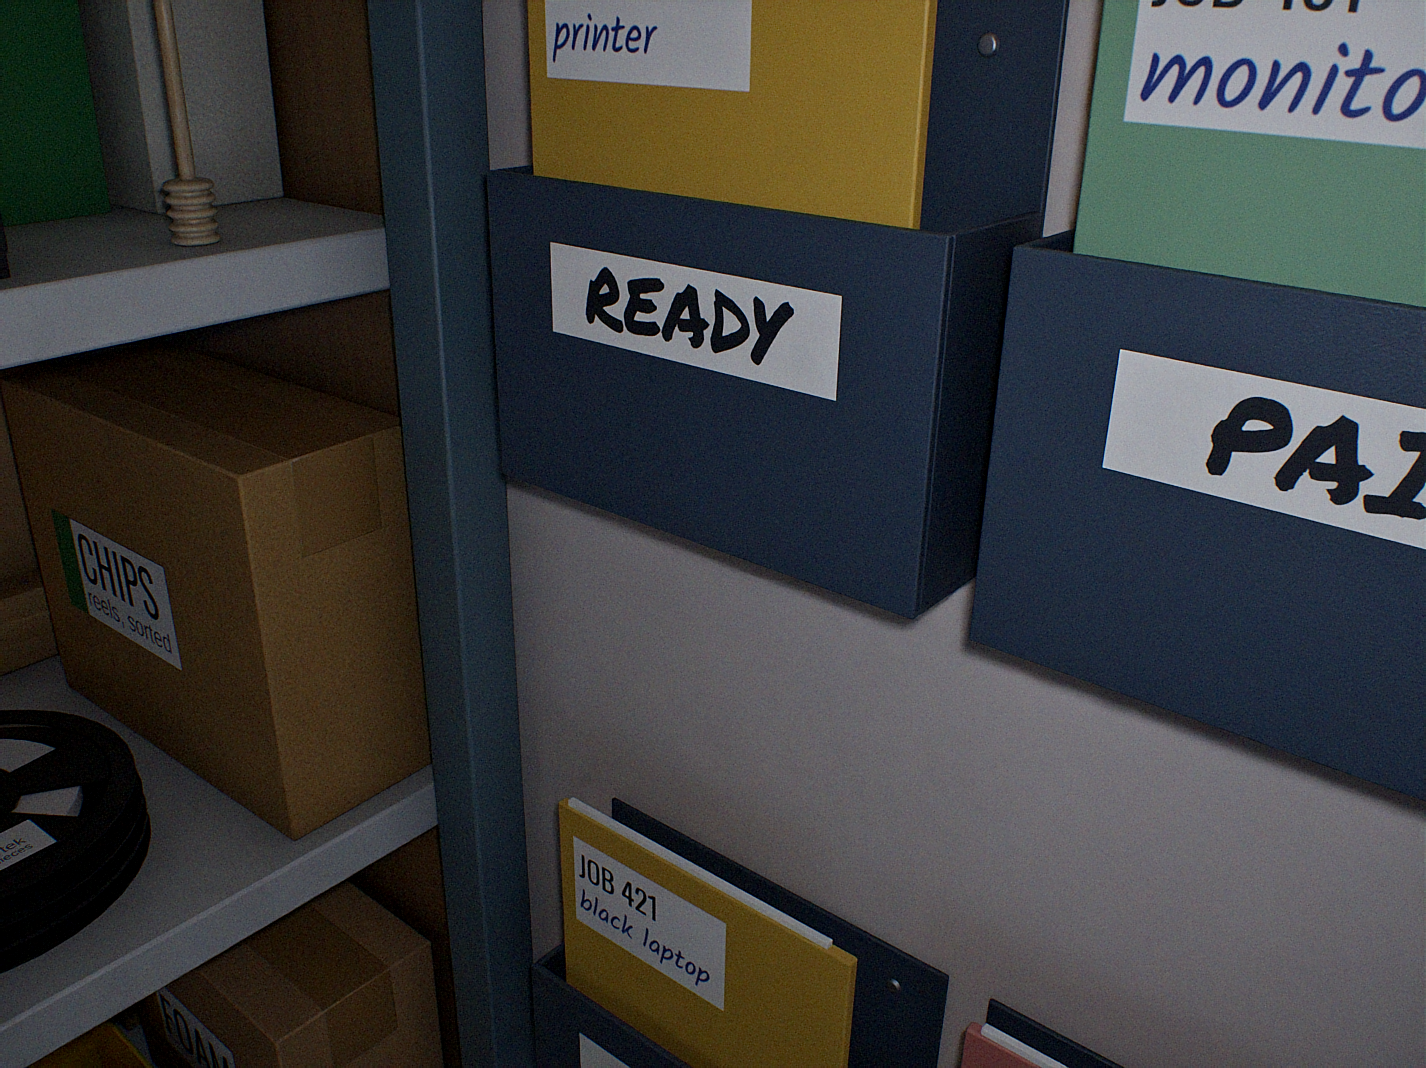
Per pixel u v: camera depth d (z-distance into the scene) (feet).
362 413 2.034
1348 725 1.046
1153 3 1.010
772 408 1.352
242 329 2.285
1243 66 0.981
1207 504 1.069
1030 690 1.509
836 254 1.237
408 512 2.041
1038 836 1.569
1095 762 1.480
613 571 1.945
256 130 1.975
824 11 1.209
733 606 1.794
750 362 1.350
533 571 2.080
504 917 2.256
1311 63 0.948
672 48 1.341
